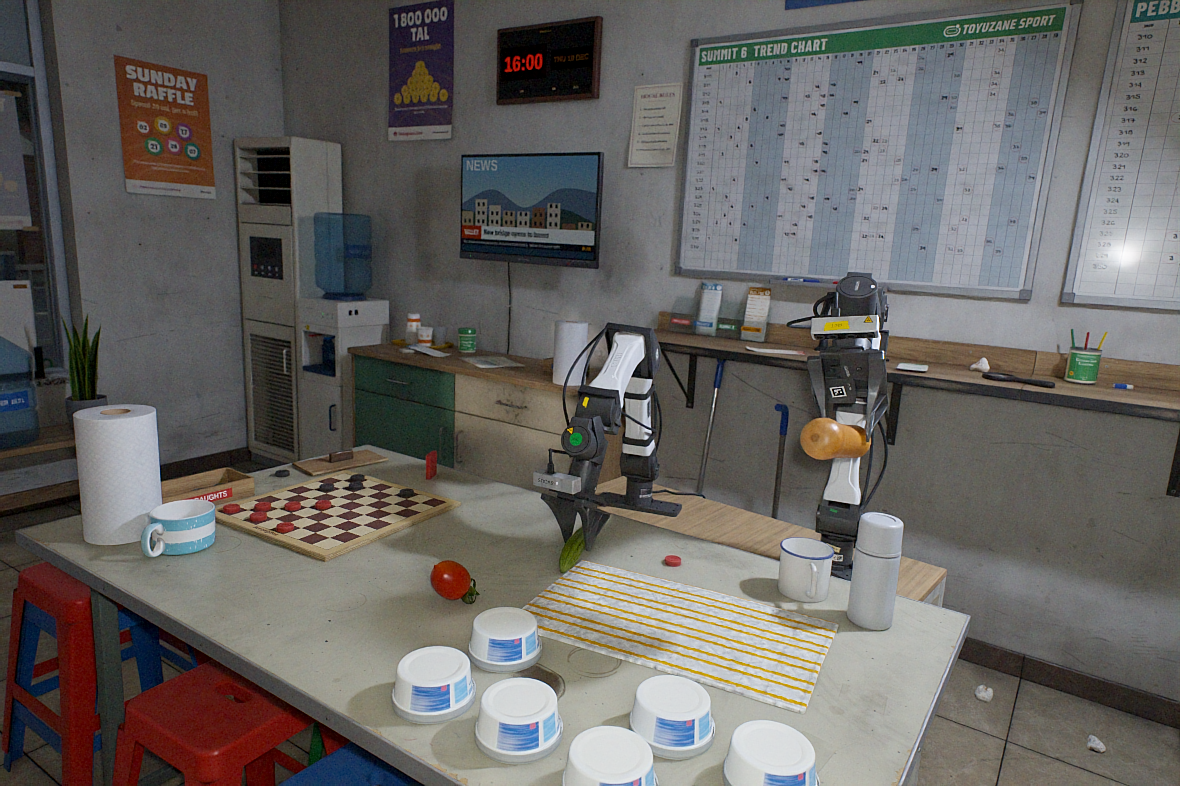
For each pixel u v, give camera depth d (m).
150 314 3.737
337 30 3.825
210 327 3.991
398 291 3.849
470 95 3.412
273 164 3.938
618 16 2.951
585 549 1.454
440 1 3.430
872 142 2.487
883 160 2.476
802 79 2.582
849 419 1.428
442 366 3.121
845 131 2.528
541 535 1.511
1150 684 2.290
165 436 3.886
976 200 2.345
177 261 3.804
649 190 2.979
